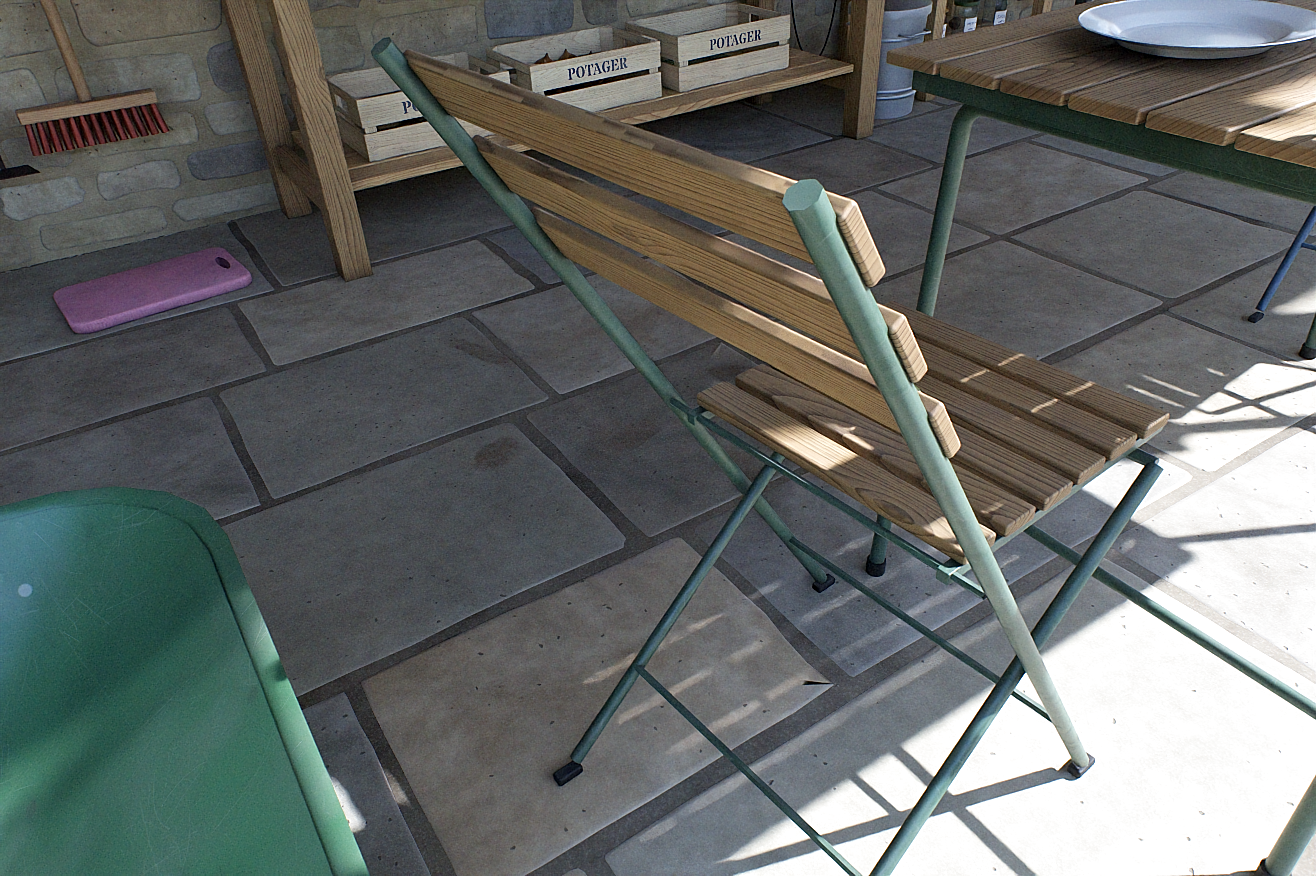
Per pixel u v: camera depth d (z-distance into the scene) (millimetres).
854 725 1182
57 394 1943
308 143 2139
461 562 1465
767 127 3169
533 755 1168
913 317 1078
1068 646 1270
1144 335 1929
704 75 2762
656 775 1135
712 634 1316
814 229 401
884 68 3079
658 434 1724
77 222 2502
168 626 623
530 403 1831
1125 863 1023
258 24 2422
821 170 2806
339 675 1291
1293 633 1273
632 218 604
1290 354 1843
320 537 1530
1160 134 829
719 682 1246
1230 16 1010
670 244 592
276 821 477
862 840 1056
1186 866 1018
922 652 1275
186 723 564
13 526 670
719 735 1178
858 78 2914
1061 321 1992
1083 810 1075
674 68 2723
